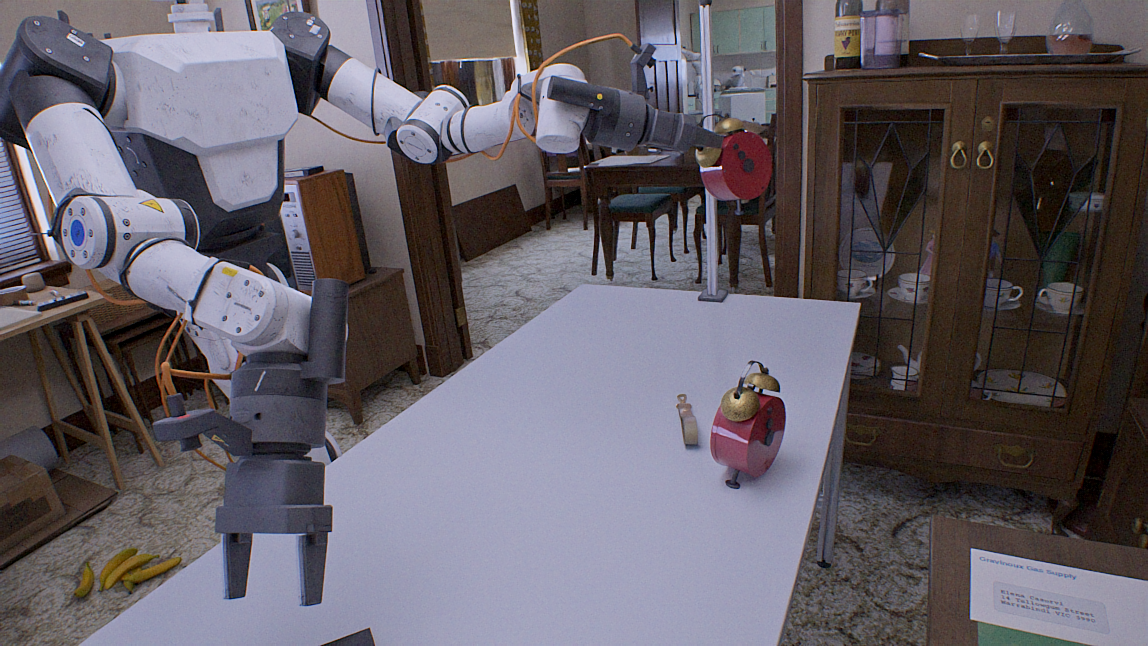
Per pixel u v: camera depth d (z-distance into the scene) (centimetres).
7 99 71.4
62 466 255.8
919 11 167.5
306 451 59.0
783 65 188.7
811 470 87.0
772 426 85.4
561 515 83.7
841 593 158.4
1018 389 157.2
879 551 170.4
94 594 180.5
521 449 99.9
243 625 69.5
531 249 519.2
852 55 165.6
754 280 394.8
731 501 82.8
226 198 92.3
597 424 104.8
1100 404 148.2
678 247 482.6
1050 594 59.2
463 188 509.4
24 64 69.2
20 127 74.2
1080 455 155.2
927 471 176.6
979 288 153.1
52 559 197.1
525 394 117.3
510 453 99.1
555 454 97.6
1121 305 138.7
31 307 218.5
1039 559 63.9
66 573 190.2
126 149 87.1
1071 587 59.5
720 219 379.4
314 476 57.1
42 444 257.1
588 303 160.2
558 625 66.4
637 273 431.0
